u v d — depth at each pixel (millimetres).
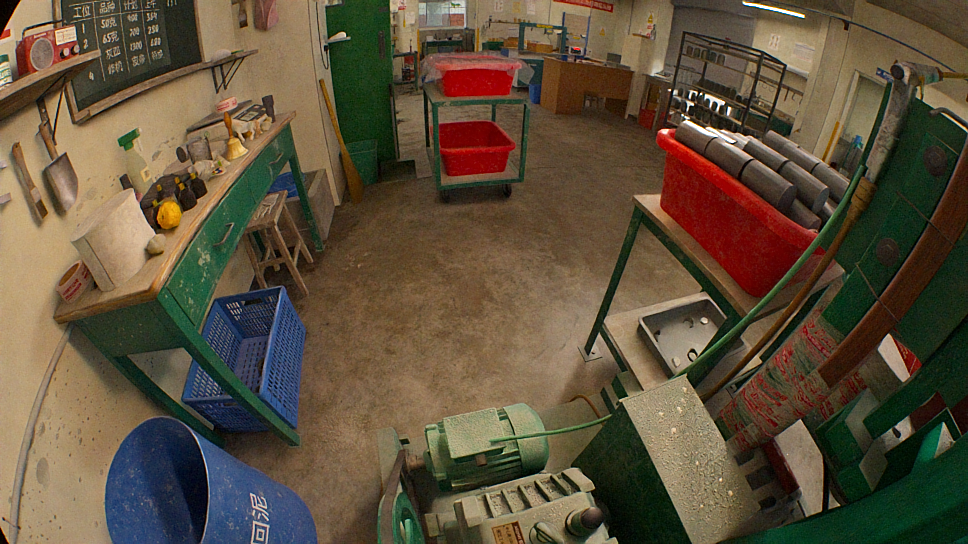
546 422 838
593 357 1270
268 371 855
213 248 631
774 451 749
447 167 1937
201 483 585
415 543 472
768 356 977
